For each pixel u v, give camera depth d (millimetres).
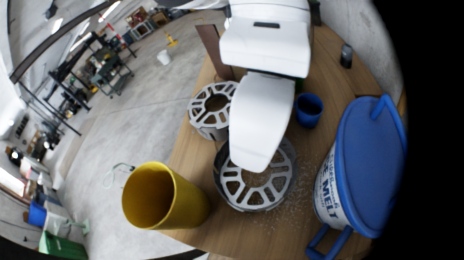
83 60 9482
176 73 2447
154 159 1545
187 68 2357
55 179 3055
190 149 298
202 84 405
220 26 2935
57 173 3179
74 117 5566
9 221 785
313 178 140
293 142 190
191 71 2228
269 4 69
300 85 210
